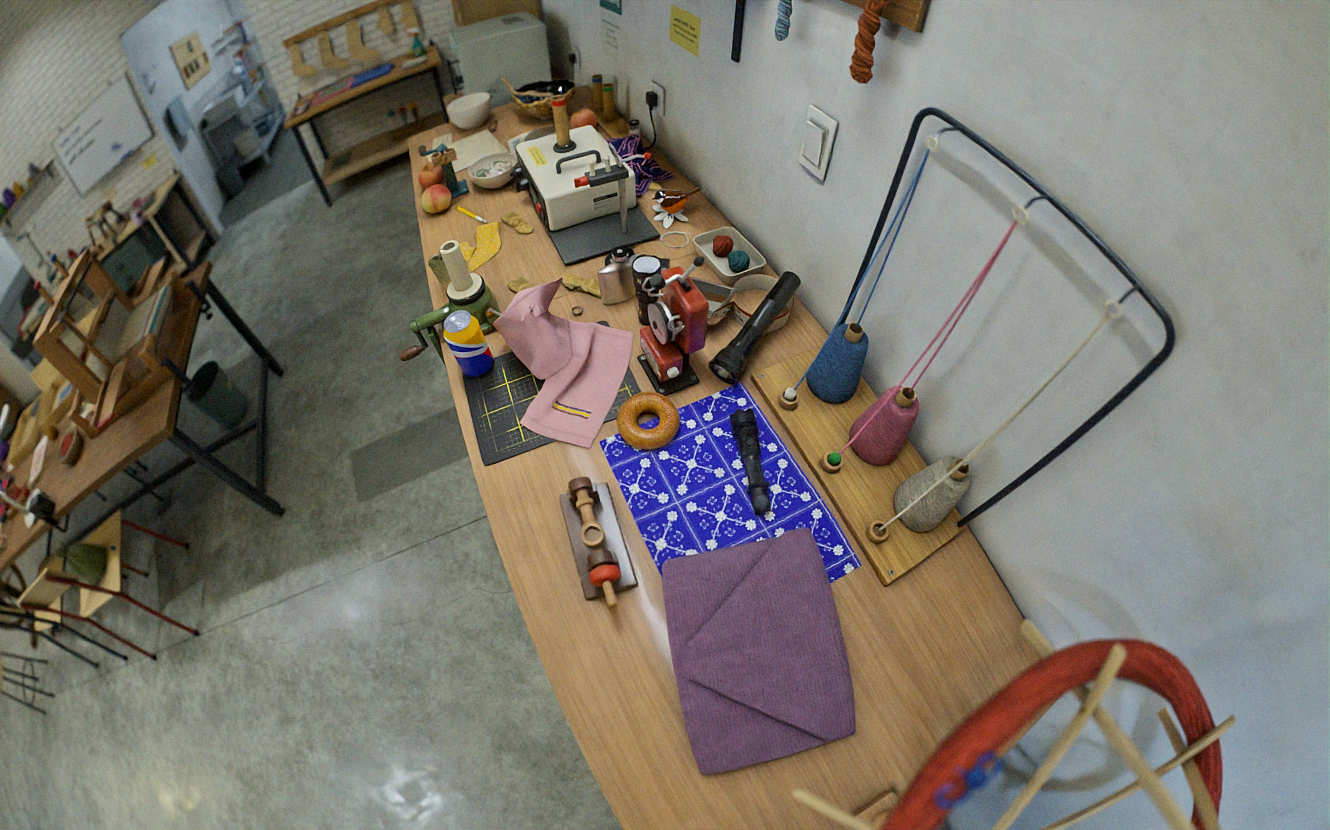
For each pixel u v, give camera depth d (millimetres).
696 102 1003
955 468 565
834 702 571
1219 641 298
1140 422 391
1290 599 199
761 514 749
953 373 674
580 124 1307
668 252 1053
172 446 1686
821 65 620
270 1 1542
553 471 783
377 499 1633
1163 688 232
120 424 920
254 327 2087
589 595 666
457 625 1428
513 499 756
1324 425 158
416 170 1278
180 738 1006
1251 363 236
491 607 1467
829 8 535
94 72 872
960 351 643
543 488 768
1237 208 200
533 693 1336
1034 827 683
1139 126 262
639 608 678
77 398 805
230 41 2717
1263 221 177
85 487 791
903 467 781
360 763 1146
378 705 1260
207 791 925
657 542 728
